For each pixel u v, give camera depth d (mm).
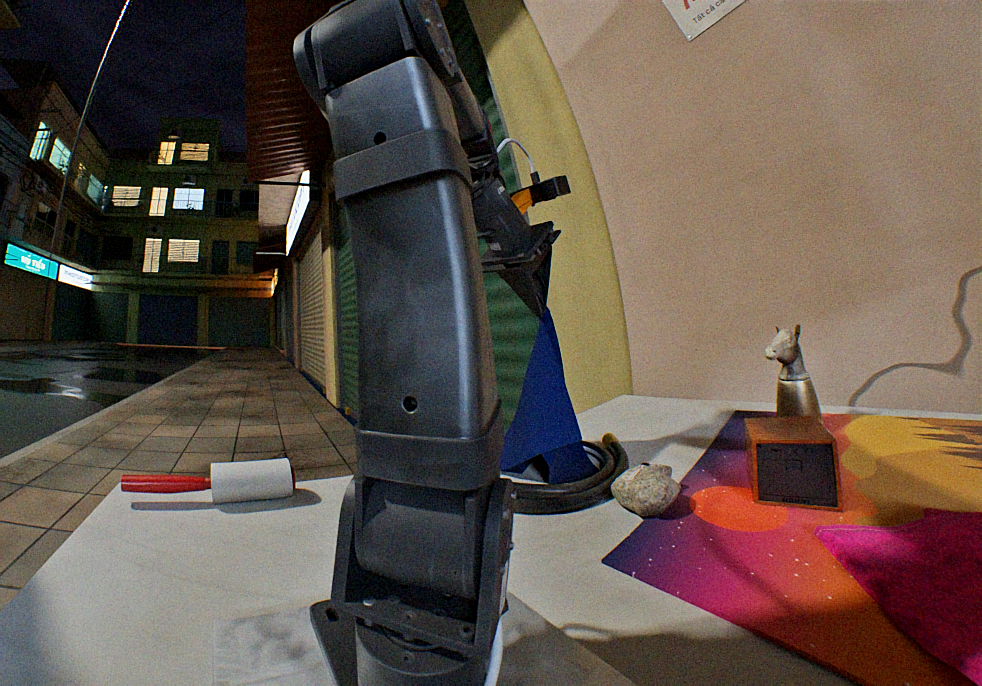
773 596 80
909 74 168
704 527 155
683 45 512
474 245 148
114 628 125
